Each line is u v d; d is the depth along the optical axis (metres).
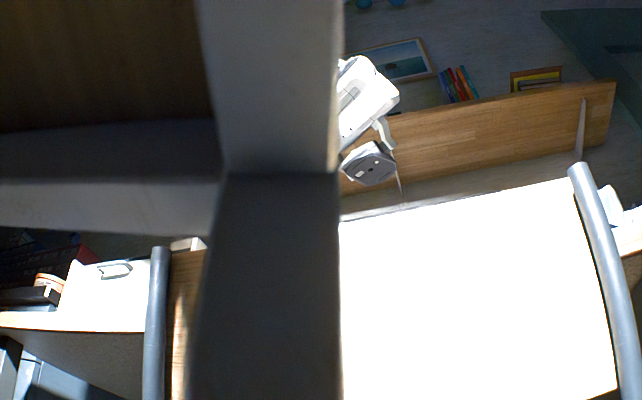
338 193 0.098
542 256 0.260
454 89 1.045
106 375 0.592
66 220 0.116
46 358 0.575
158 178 0.102
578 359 0.214
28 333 0.452
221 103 0.082
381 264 0.301
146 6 0.090
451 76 1.075
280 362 0.070
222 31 0.069
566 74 1.237
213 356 0.070
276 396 0.066
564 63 1.277
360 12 2.007
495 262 0.272
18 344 0.512
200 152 0.108
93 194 0.106
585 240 0.253
